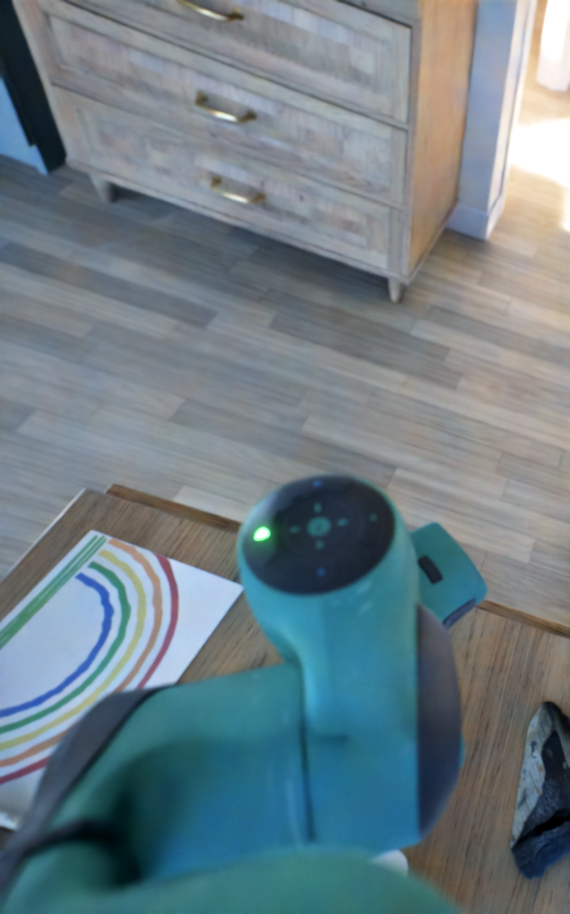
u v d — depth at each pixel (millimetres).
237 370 1839
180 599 703
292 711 355
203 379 1801
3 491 1535
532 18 2030
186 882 200
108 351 1792
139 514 746
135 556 719
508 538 1711
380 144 1747
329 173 1825
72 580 694
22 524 1501
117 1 1659
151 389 1752
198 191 1957
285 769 342
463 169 2218
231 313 1947
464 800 650
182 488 1615
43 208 2027
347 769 346
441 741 367
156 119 1839
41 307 1829
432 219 2061
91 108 1858
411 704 364
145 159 1925
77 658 656
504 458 1850
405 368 1961
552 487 1827
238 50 1666
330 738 349
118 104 1836
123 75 1779
